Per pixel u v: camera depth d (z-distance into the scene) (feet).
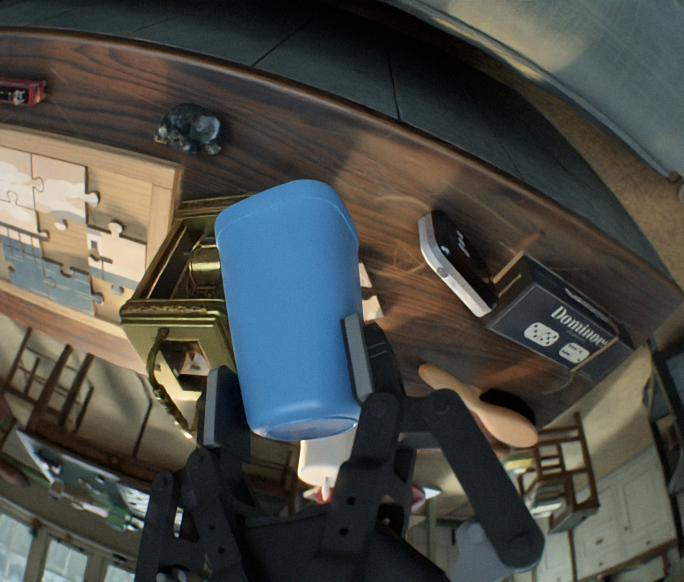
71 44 0.803
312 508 0.372
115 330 1.536
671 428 7.356
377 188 1.110
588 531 8.796
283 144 1.036
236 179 1.110
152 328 0.826
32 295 1.438
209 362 0.885
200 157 1.065
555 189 1.254
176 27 1.058
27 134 0.949
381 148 1.030
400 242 1.225
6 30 0.730
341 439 1.631
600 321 1.216
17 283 1.398
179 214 1.109
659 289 1.262
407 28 3.029
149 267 0.958
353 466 0.364
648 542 6.658
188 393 0.984
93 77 0.882
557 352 1.291
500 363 1.575
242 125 1.001
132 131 1.005
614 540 7.799
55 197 1.113
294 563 0.334
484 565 0.288
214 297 0.859
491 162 1.121
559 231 1.150
